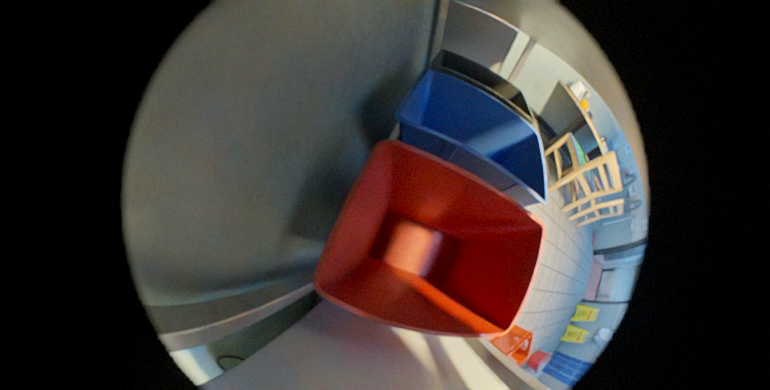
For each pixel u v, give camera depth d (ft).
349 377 0.405
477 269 1.472
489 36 0.980
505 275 0.967
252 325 0.524
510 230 1.108
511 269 0.928
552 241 2.128
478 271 1.432
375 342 0.922
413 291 1.292
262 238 0.673
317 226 1.388
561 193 2.446
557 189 2.480
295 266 1.162
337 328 0.946
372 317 0.634
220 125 0.228
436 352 0.878
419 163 0.926
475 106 1.257
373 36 0.641
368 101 1.248
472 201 1.031
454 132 1.809
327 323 0.956
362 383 0.375
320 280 0.710
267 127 0.466
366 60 0.810
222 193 0.342
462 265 1.860
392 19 0.594
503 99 1.052
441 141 0.940
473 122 1.481
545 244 2.136
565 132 1.775
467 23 0.947
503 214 0.944
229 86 0.173
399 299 0.987
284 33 0.194
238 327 0.226
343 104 0.933
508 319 0.608
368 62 0.849
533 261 0.702
